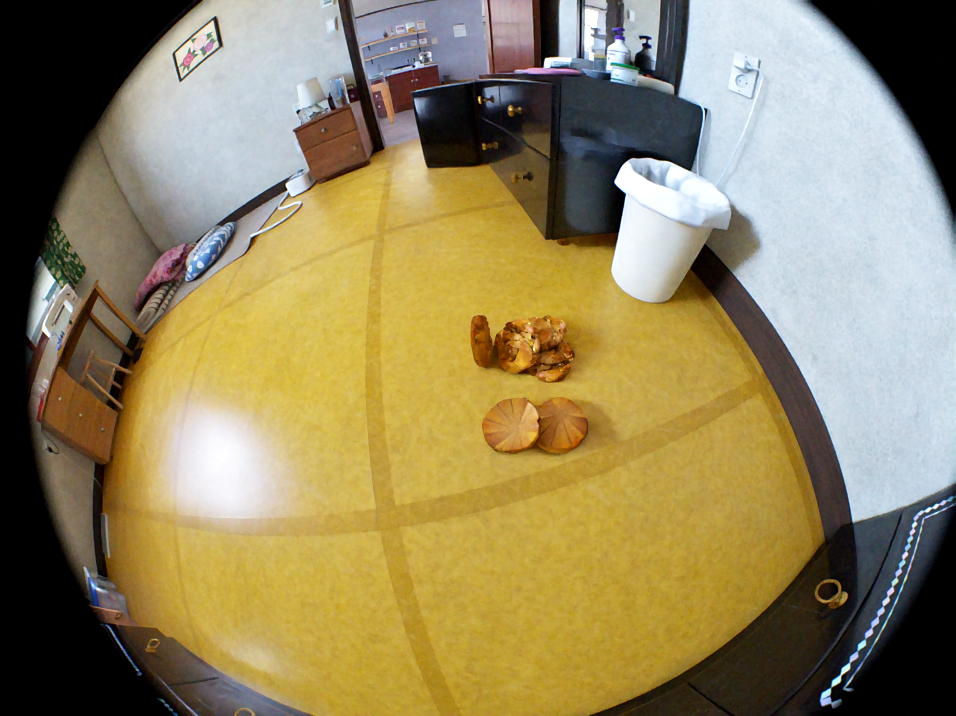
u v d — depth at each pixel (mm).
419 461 471
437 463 468
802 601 145
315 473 458
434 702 224
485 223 834
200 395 569
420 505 430
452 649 294
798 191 256
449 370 562
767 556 296
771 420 444
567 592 343
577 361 557
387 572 367
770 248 398
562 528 401
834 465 276
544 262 716
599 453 460
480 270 711
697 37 204
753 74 165
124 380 688
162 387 605
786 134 204
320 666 237
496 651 292
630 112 391
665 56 313
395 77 2580
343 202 1088
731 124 324
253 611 273
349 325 647
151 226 832
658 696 176
